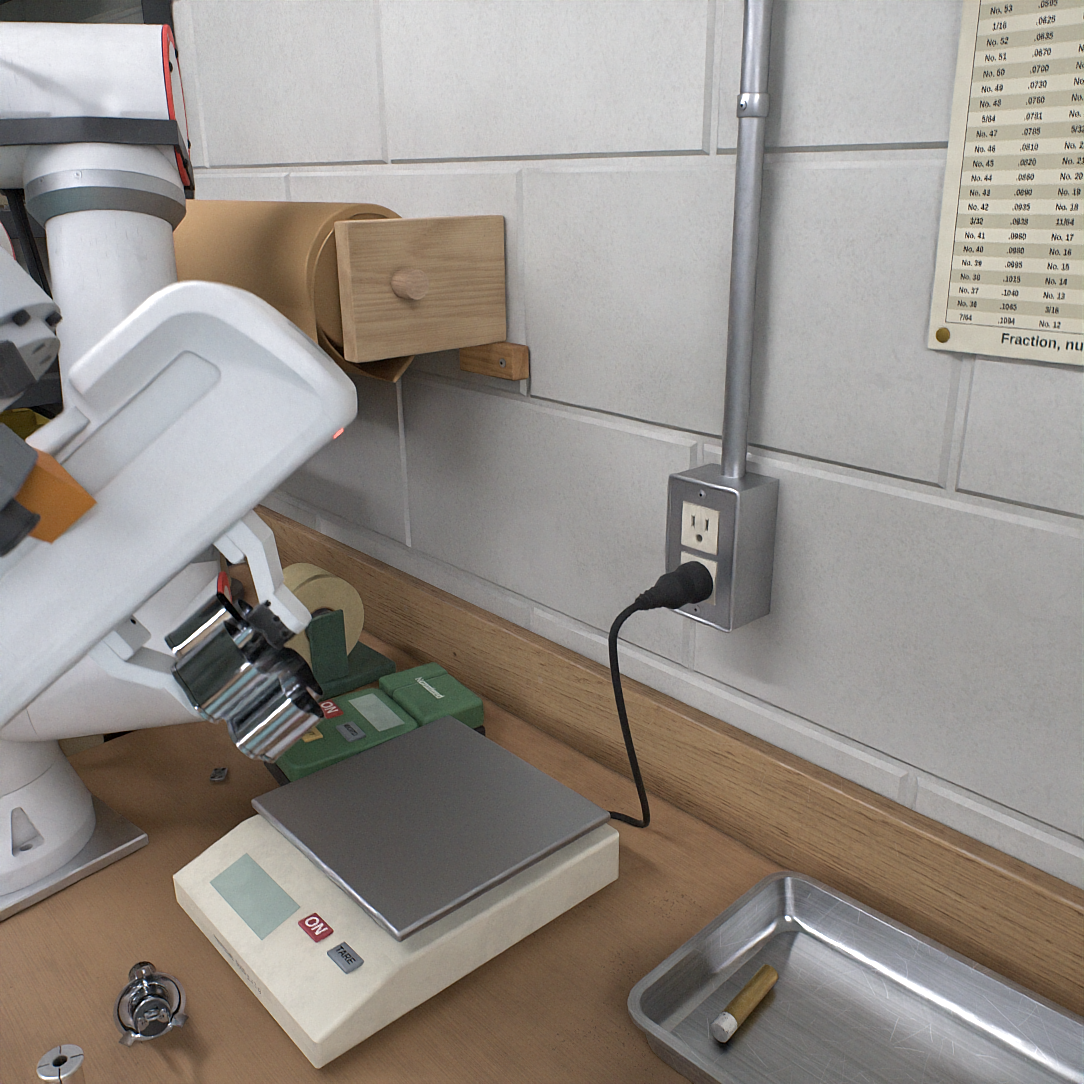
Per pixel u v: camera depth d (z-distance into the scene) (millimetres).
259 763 941
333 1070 617
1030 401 587
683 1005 655
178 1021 648
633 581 874
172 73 765
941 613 661
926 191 603
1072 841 635
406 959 636
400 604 1137
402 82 949
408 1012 659
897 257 626
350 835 726
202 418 354
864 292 648
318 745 894
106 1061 625
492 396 964
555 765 932
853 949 699
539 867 717
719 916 690
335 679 1062
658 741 866
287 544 1317
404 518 1129
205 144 1278
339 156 1056
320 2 1016
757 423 736
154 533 361
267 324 346
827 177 649
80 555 361
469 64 874
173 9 1251
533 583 981
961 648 657
